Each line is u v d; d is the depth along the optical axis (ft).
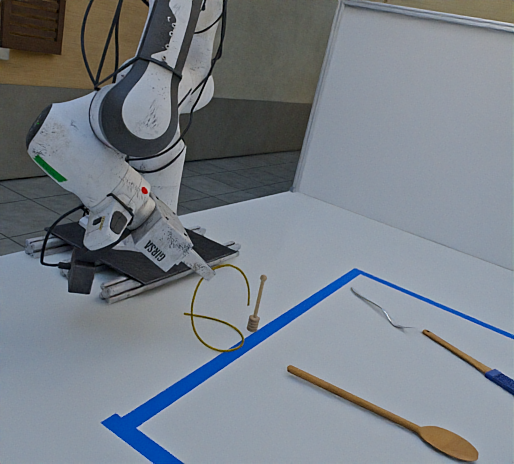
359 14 5.769
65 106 2.334
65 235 3.520
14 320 2.689
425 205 5.714
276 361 2.851
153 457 2.034
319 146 6.282
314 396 2.627
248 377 2.659
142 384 2.431
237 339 2.977
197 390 2.475
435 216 5.675
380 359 3.108
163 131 2.201
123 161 2.490
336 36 5.938
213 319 3.118
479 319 3.986
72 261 2.609
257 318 3.079
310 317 3.423
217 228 4.645
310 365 2.886
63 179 2.349
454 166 5.487
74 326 2.754
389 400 2.733
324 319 3.438
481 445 2.544
